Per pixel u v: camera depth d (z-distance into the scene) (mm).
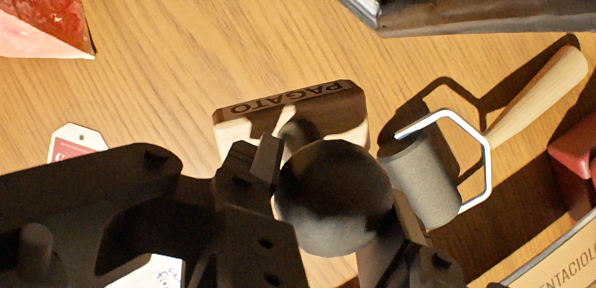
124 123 300
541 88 305
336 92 167
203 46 298
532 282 282
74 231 67
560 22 121
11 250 54
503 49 326
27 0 228
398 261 115
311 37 306
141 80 296
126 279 321
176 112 304
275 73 308
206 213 95
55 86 288
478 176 343
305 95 167
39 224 57
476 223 351
